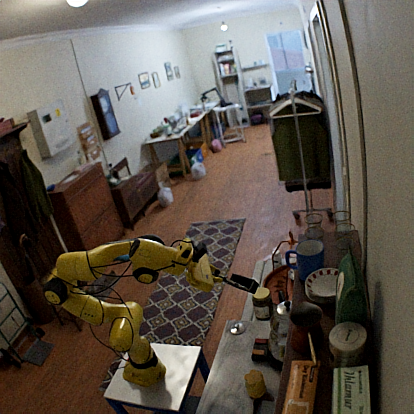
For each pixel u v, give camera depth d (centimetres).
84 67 422.3
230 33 750.6
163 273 353.2
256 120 800.2
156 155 592.7
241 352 131.4
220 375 123.0
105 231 407.9
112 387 146.4
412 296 36.2
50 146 341.7
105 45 468.7
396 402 37.6
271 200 444.5
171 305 305.3
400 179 41.5
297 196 437.5
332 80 137.8
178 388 140.3
